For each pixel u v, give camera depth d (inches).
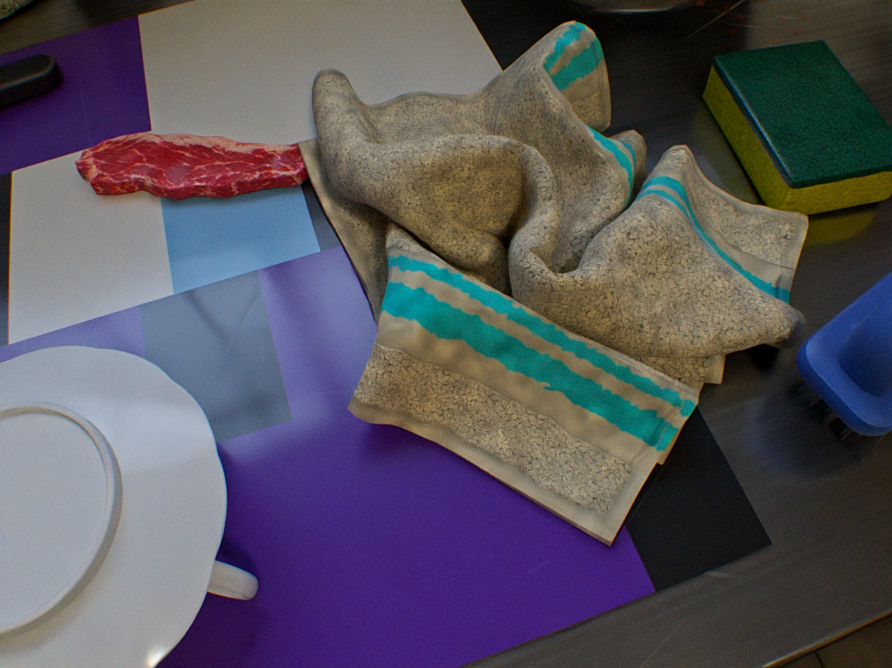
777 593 10.45
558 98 12.64
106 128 16.24
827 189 13.48
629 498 11.10
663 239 11.55
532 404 11.55
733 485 11.31
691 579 10.62
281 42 17.64
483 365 11.46
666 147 15.36
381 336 11.16
